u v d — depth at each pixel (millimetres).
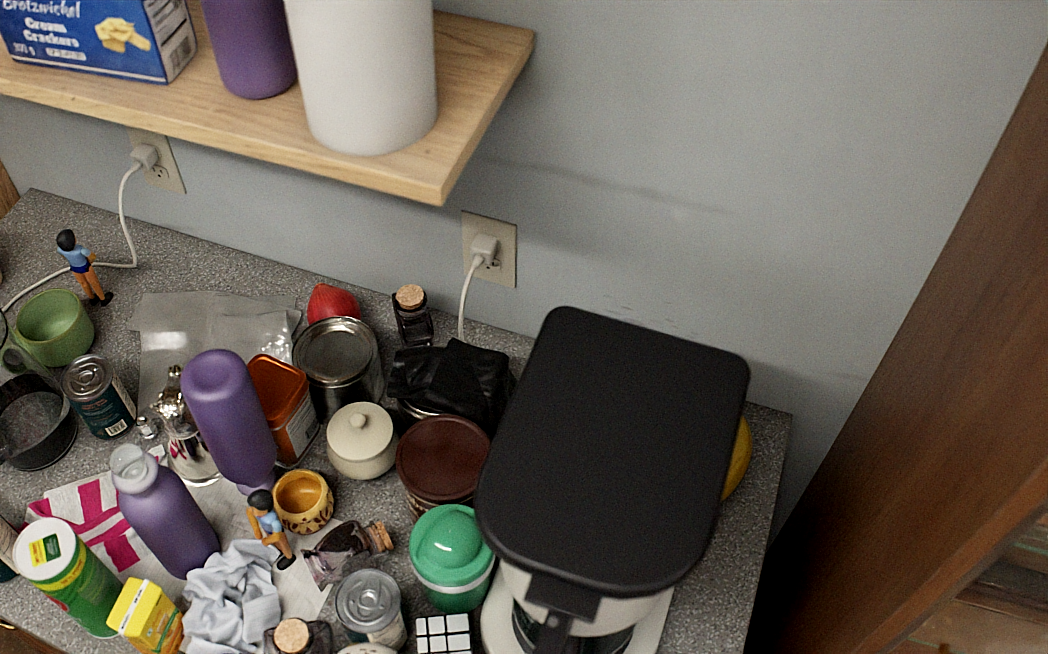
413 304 1106
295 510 1021
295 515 968
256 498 876
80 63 768
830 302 955
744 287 986
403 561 993
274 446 965
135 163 1147
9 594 947
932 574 600
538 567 647
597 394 741
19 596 946
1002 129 722
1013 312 588
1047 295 531
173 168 1186
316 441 1089
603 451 707
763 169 854
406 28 633
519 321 1182
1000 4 642
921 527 660
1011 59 672
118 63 755
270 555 983
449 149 713
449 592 873
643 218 961
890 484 792
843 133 789
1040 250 564
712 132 842
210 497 1036
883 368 965
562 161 940
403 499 1042
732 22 746
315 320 1138
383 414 1034
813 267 926
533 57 850
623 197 948
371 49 629
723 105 814
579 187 960
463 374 1039
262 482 996
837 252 898
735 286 990
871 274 903
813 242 900
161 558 912
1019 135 670
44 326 1172
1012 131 693
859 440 982
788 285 959
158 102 751
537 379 750
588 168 934
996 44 668
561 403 735
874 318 949
